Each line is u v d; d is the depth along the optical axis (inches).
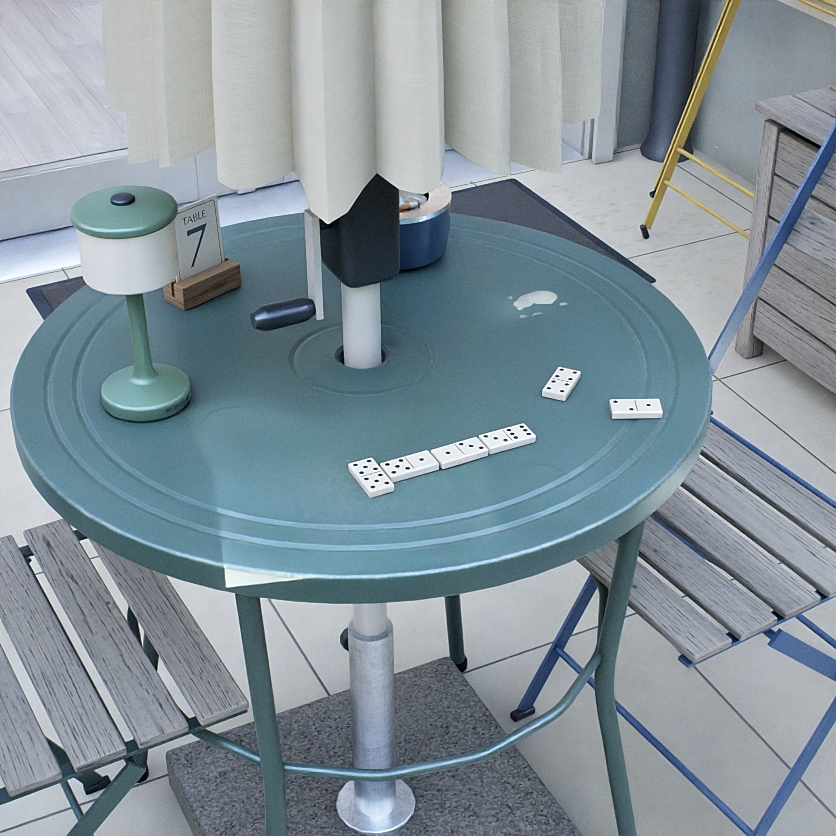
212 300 63.34
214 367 58.76
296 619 89.07
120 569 64.98
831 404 108.61
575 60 50.25
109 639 61.18
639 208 136.35
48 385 57.79
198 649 60.66
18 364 59.03
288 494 51.68
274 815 58.61
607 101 141.36
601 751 79.99
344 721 78.40
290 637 87.73
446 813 73.10
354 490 51.86
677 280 124.68
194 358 59.35
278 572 48.16
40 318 119.73
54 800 77.20
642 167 144.03
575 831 72.11
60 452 53.87
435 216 64.34
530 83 48.18
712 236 131.53
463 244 67.63
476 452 53.23
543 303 62.96
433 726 78.07
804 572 64.66
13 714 57.57
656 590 63.66
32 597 63.42
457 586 48.70
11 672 59.54
